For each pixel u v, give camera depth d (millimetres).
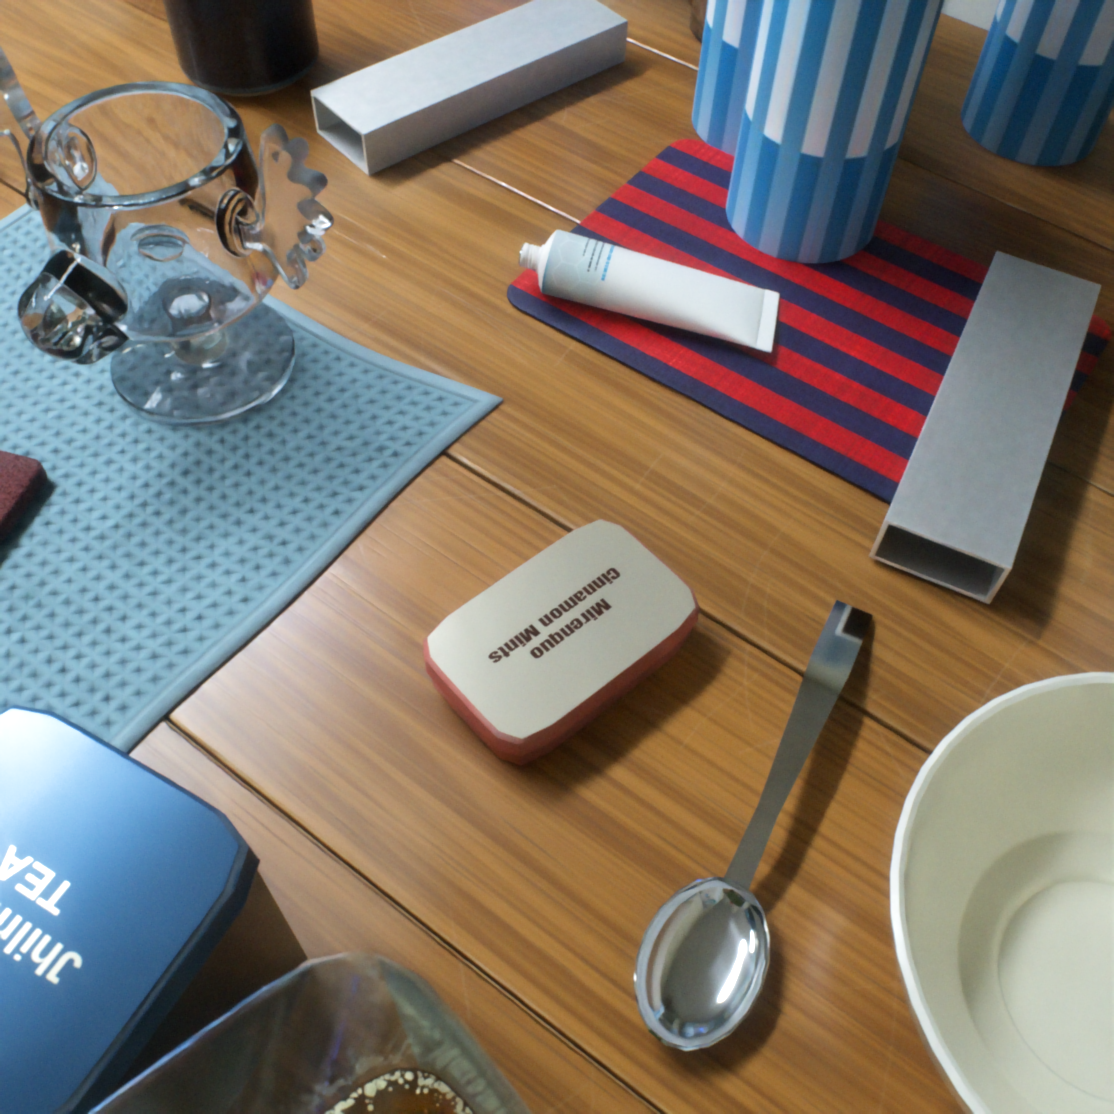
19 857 262
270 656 418
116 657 414
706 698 414
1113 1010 348
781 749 384
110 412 484
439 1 689
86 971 248
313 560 441
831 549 454
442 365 507
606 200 575
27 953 250
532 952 358
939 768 335
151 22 666
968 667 425
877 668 423
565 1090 335
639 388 503
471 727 400
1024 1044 338
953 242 570
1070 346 488
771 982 355
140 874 261
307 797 386
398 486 464
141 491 459
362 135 565
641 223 566
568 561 420
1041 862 370
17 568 435
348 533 449
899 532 455
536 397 497
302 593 434
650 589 413
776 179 521
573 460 477
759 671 421
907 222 578
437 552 448
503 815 385
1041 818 372
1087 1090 334
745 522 461
